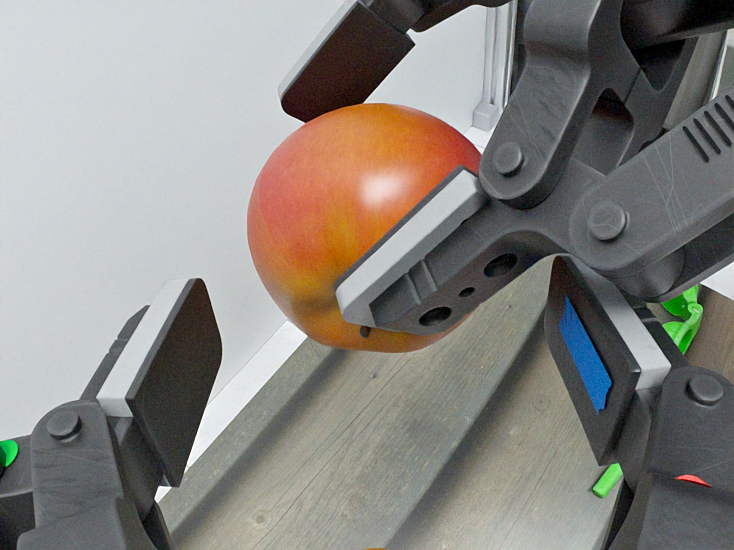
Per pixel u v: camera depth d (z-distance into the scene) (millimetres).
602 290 82
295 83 130
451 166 106
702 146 50
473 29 564
